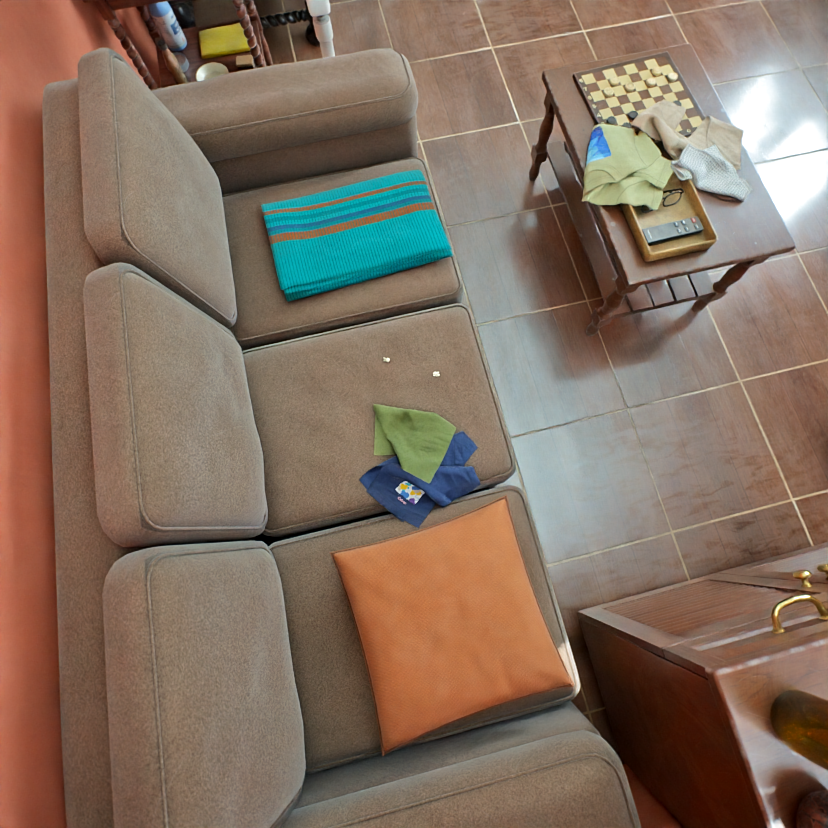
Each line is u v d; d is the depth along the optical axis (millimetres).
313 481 1116
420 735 925
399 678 895
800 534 1501
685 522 1512
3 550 696
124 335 765
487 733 981
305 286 1216
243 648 780
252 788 714
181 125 1085
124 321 773
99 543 731
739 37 2075
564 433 1591
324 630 1034
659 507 1524
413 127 1325
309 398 1180
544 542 1495
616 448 1577
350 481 1115
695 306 1684
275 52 2047
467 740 970
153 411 752
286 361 1207
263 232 1299
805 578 1010
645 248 1264
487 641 908
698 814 865
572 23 2096
